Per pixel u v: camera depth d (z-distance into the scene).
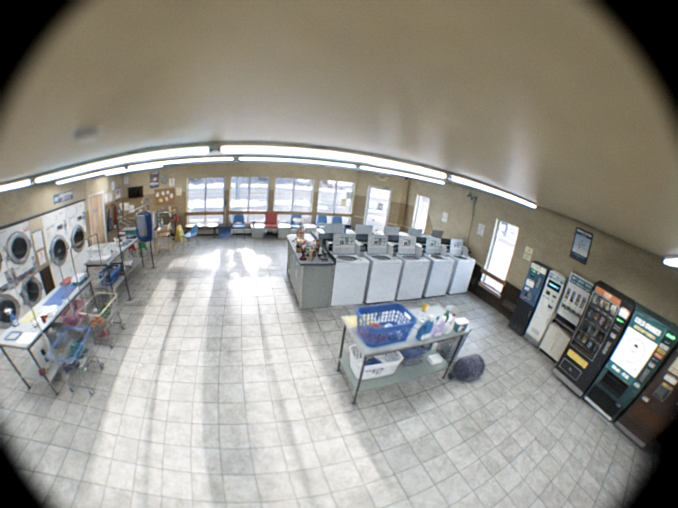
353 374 2.884
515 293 4.730
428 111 0.573
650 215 0.391
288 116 0.876
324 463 1.905
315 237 5.670
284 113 0.821
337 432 2.298
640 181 0.251
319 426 2.354
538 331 3.743
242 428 2.149
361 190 9.452
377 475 1.788
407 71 0.343
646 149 0.147
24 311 1.846
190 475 1.408
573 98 0.178
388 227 6.142
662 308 1.285
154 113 0.572
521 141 0.537
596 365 2.048
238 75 0.400
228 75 0.391
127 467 1.144
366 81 0.435
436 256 5.743
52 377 1.330
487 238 5.555
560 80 0.160
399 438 2.238
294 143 1.933
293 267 5.137
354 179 9.342
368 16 0.184
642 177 0.229
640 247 1.553
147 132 0.868
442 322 2.650
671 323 1.062
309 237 5.835
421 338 2.603
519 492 1.227
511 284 4.853
